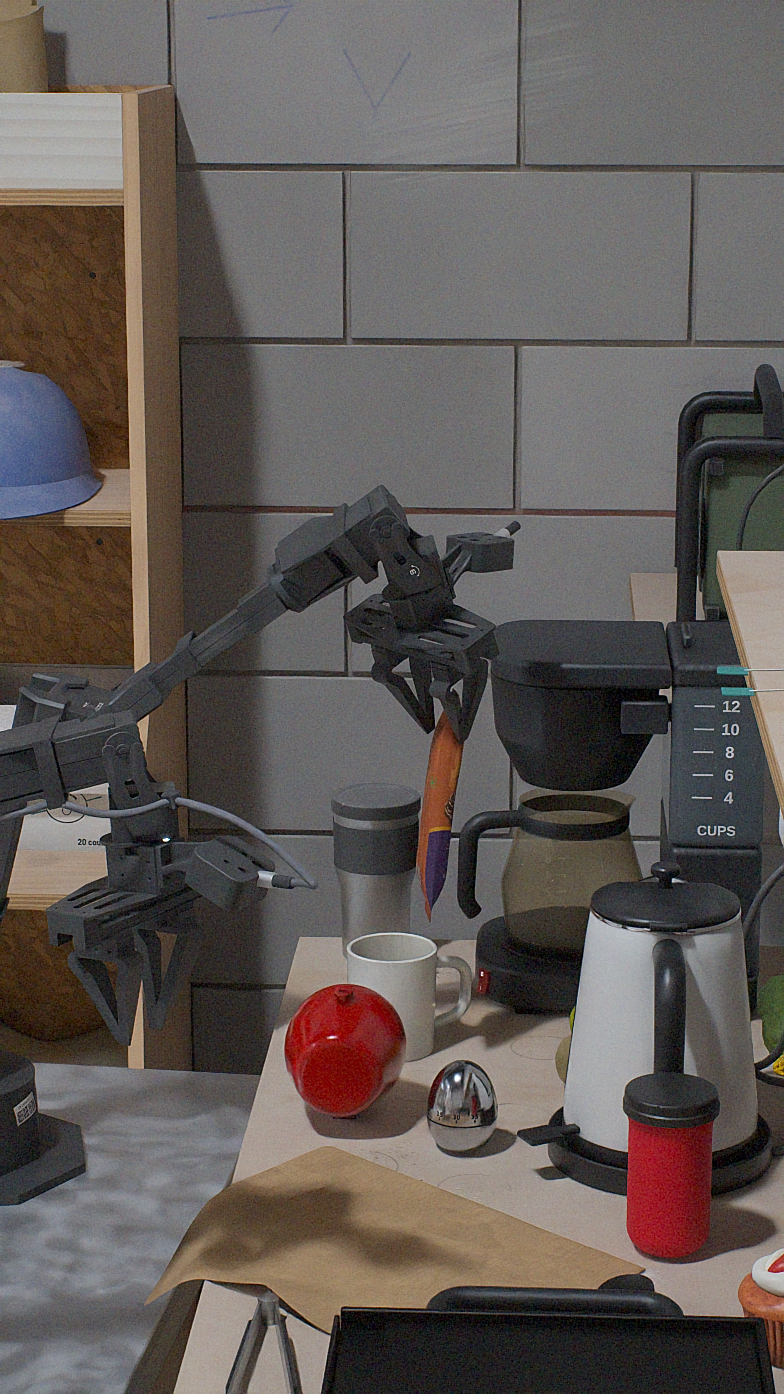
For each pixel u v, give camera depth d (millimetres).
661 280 3279
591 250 3276
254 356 3329
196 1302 3642
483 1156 2263
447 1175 2226
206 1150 2498
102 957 1937
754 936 2537
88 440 3356
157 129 3125
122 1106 2597
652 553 3359
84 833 3234
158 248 3146
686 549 2975
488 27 3222
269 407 3343
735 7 3201
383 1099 2380
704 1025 2175
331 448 3351
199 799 3466
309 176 3274
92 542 3386
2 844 2380
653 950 2158
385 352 3319
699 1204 2062
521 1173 2230
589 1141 2213
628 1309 1870
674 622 2654
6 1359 2115
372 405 3336
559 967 2572
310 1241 2104
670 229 3265
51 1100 2611
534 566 3371
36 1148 2454
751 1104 2222
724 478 2976
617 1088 2188
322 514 3372
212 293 3314
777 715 1686
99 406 3346
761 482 2973
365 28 3230
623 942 2174
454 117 3248
